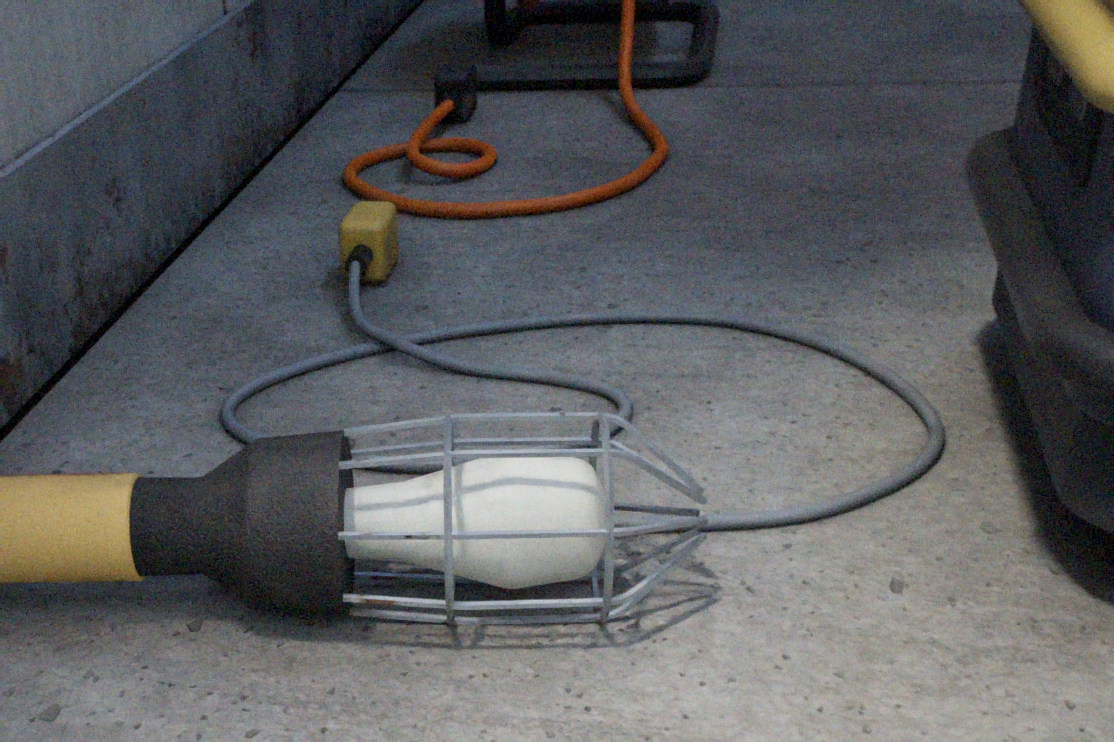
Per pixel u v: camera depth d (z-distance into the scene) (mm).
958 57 1072
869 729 426
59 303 696
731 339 672
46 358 687
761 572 502
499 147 969
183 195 843
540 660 468
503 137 989
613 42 1203
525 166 928
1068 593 477
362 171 947
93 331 736
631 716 440
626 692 450
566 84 1078
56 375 717
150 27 785
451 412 630
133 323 750
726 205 832
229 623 502
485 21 1190
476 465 472
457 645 479
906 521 523
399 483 482
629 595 457
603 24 1265
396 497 475
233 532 466
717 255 765
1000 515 521
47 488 488
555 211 847
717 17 1199
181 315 754
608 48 1186
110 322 772
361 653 480
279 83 1003
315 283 778
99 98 730
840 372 633
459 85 1009
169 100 810
